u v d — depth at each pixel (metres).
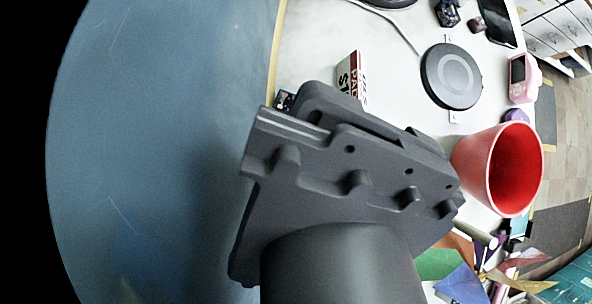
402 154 0.061
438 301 0.308
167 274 0.059
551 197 1.371
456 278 0.109
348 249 0.059
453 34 0.287
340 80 0.261
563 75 1.354
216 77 0.106
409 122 0.285
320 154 0.055
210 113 0.105
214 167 0.114
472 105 0.285
